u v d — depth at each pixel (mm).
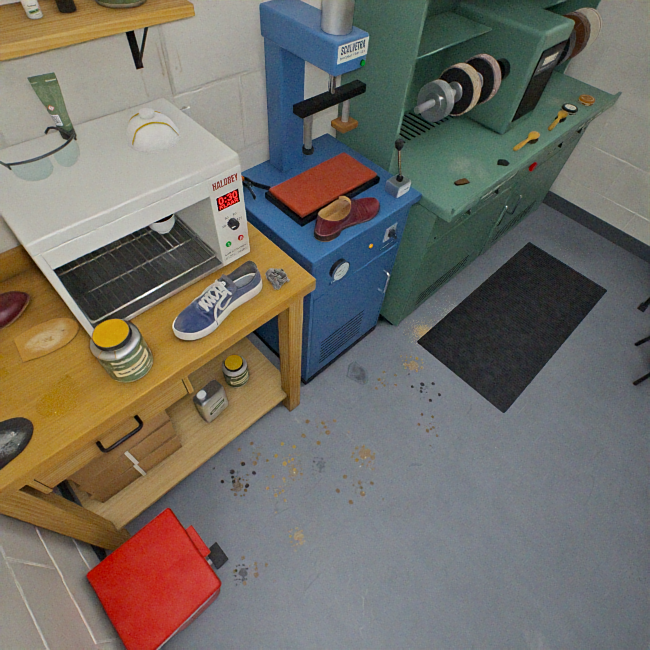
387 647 1423
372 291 1797
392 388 2006
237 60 1207
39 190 833
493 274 2504
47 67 905
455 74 1495
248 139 1419
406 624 1465
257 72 1278
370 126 1545
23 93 904
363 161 1561
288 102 1295
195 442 1626
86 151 919
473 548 1622
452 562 1589
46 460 852
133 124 913
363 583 1528
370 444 1836
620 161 2482
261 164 1503
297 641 1415
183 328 1003
